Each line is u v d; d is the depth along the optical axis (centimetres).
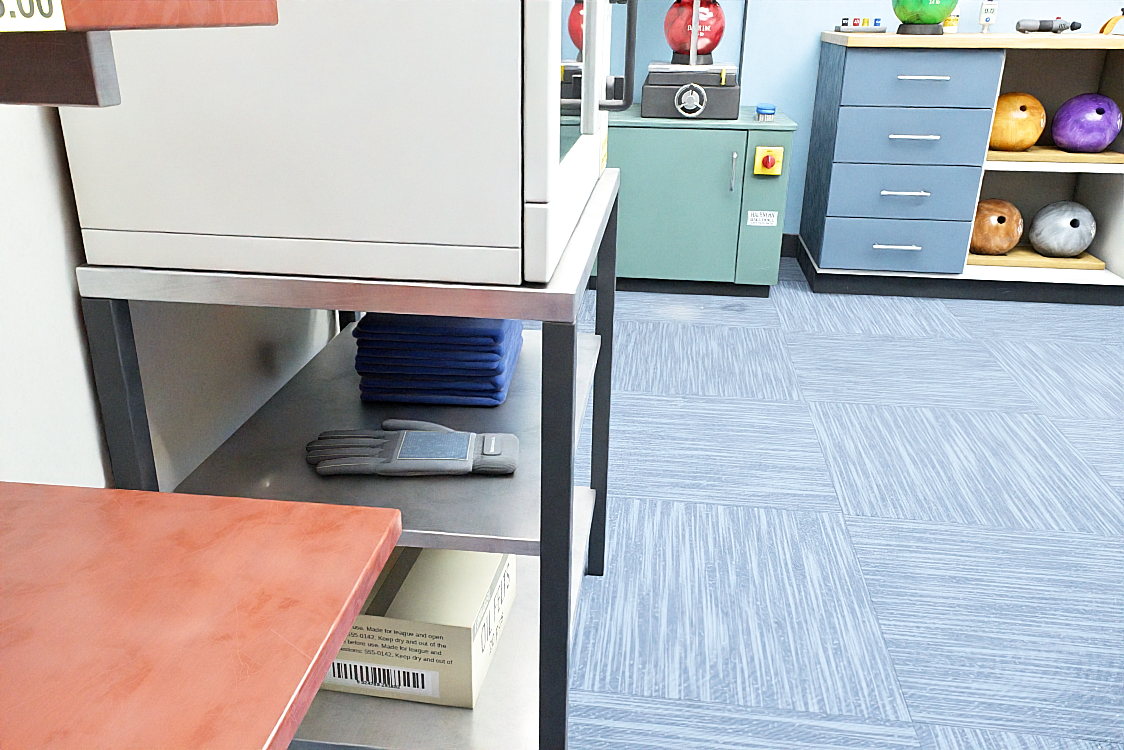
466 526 96.5
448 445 109.9
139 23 42.9
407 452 107.9
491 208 80.6
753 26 365.8
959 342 296.4
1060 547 183.2
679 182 324.3
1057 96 360.1
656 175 324.3
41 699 50.5
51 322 86.1
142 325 101.1
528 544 94.5
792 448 222.7
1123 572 175.5
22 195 81.4
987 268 340.5
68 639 55.2
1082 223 336.7
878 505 197.5
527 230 81.0
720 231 328.8
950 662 150.2
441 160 79.6
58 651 54.2
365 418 121.5
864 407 246.5
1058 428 235.8
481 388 124.4
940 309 329.3
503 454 108.3
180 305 108.7
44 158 84.0
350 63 77.5
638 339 295.0
